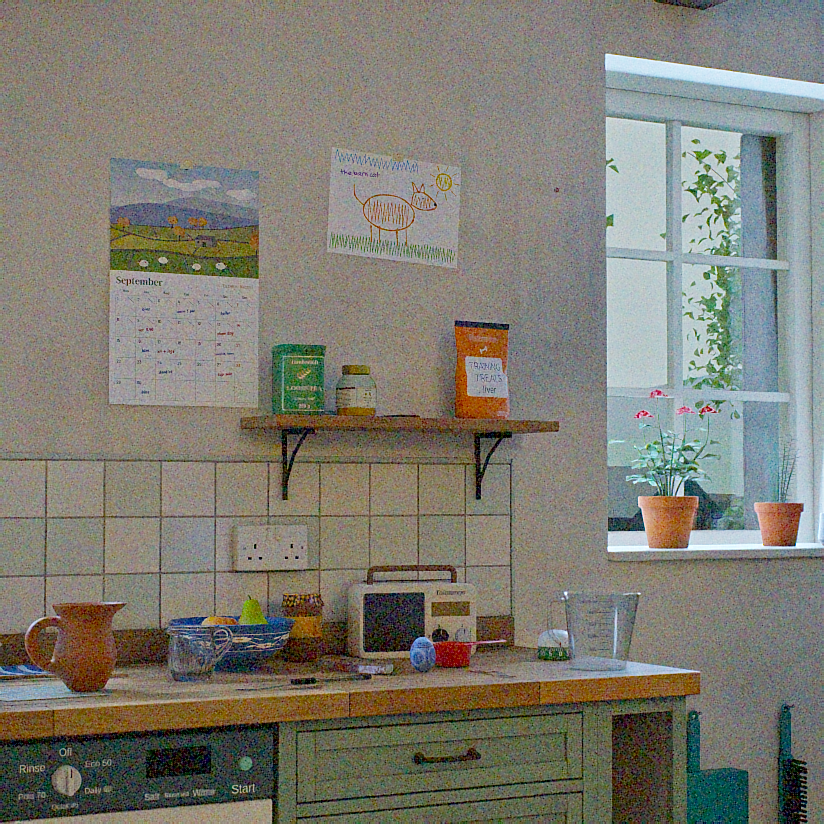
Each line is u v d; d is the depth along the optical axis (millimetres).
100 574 3288
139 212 3352
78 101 3311
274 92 3500
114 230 3327
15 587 3209
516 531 3722
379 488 3566
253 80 3480
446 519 3635
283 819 2795
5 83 3247
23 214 3252
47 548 3240
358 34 3592
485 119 3728
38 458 3238
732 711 3971
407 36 3645
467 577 3653
